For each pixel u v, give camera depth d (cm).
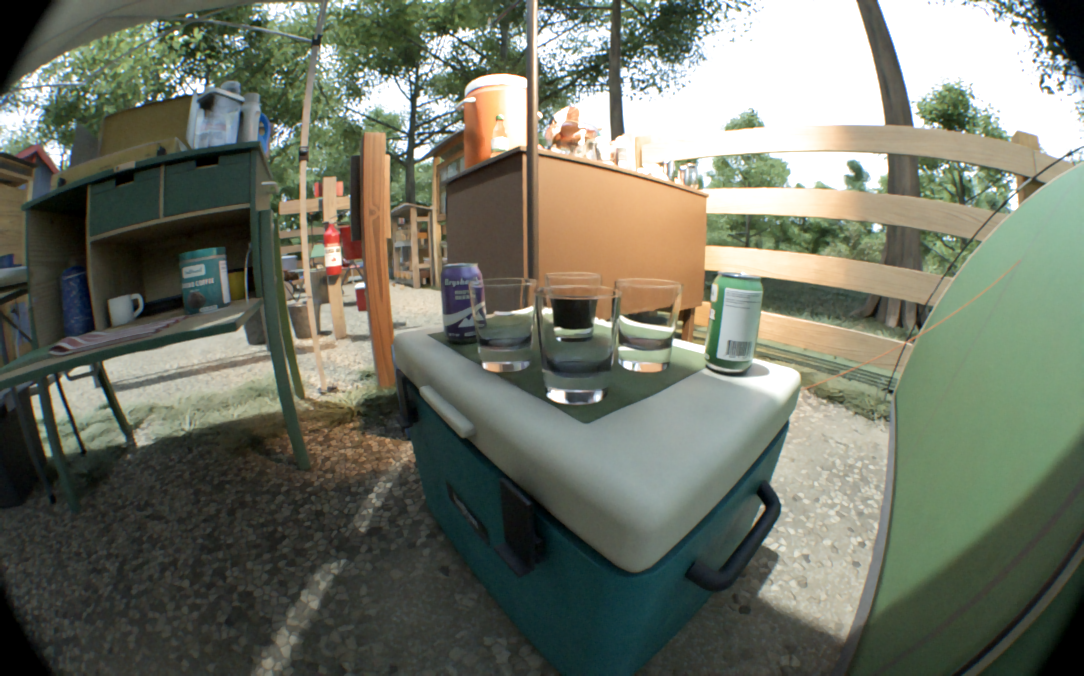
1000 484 13.6
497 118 118.0
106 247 44.4
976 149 53.5
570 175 111.8
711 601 45.6
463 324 52.1
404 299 394.4
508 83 121.2
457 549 58.2
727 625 40.1
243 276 76.4
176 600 29.4
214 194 59.6
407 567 54.8
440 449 48.6
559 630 30.9
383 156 116.5
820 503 63.4
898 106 175.4
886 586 28.0
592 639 25.8
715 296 38.7
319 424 106.7
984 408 24.5
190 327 39.9
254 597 39.0
